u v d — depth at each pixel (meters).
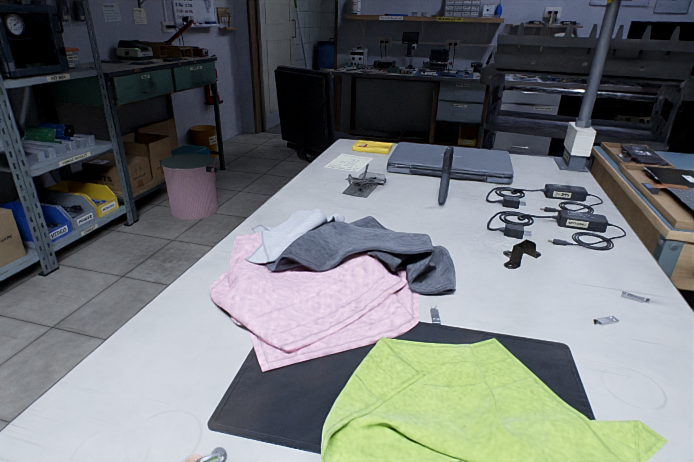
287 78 2.354
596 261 0.802
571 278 0.747
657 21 3.300
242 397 0.496
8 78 1.843
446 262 0.725
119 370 0.534
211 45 3.951
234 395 0.499
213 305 0.657
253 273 0.656
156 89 2.596
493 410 0.457
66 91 2.385
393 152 1.312
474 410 0.476
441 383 0.518
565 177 1.231
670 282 0.742
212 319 0.627
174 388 0.510
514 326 0.626
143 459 0.429
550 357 0.565
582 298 0.693
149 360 0.551
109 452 0.435
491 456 0.419
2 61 1.797
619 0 1.130
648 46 1.473
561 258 0.809
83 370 0.533
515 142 3.470
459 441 0.434
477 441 0.434
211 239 2.468
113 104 2.353
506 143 3.491
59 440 0.446
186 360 0.552
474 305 0.671
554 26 3.400
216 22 3.978
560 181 1.199
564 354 0.571
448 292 0.689
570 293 0.705
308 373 0.532
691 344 0.599
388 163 1.240
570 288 0.719
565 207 1.024
